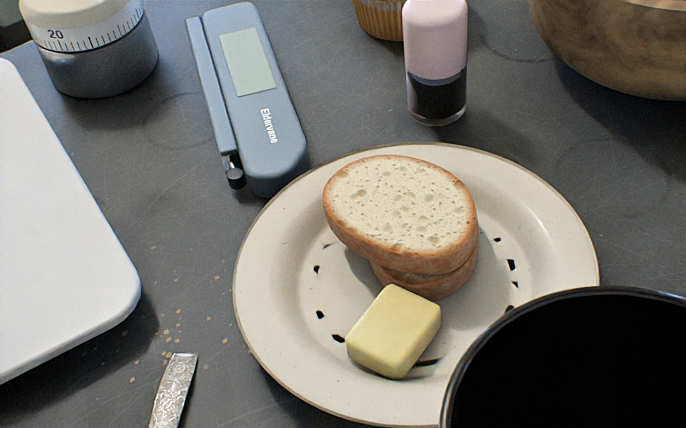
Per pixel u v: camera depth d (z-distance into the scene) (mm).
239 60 469
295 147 419
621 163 416
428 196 359
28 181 418
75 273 375
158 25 529
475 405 227
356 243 355
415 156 406
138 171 442
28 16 452
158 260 400
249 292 360
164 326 374
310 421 337
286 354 338
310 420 337
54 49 459
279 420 339
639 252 379
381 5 477
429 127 445
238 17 498
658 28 375
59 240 390
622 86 414
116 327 376
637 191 403
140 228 415
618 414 261
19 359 347
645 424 259
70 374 362
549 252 362
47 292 370
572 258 357
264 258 372
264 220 387
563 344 236
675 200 397
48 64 474
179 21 530
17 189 415
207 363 359
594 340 236
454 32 401
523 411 256
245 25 492
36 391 357
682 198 398
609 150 423
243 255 374
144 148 454
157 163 445
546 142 430
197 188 430
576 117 441
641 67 397
